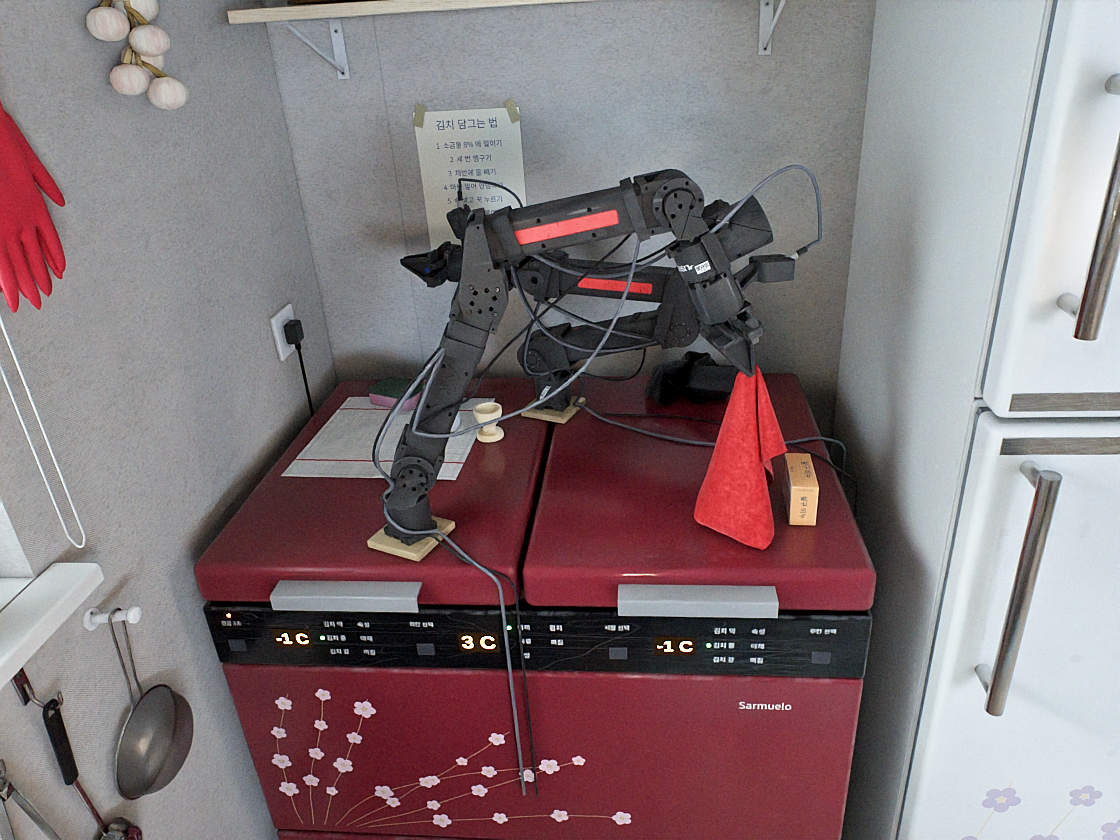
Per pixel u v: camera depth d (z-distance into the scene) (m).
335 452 1.388
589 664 1.133
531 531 1.158
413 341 1.737
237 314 1.365
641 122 1.496
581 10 1.422
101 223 1.028
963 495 0.988
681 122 1.490
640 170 1.535
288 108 1.542
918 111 1.129
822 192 1.522
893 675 1.276
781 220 1.552
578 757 1.217
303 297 1.626
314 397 1.673
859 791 1.496
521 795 1.268
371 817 1.325
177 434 1.188
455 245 1.414
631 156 1.525
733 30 1.414
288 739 1.259
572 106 1.494
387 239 1.641
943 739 1.109
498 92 1.495
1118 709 1.058
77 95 0.988
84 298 0.996
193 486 1.228
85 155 1.001
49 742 0.930
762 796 1.220
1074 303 0.799
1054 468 0.912
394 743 1.241
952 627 1.030
